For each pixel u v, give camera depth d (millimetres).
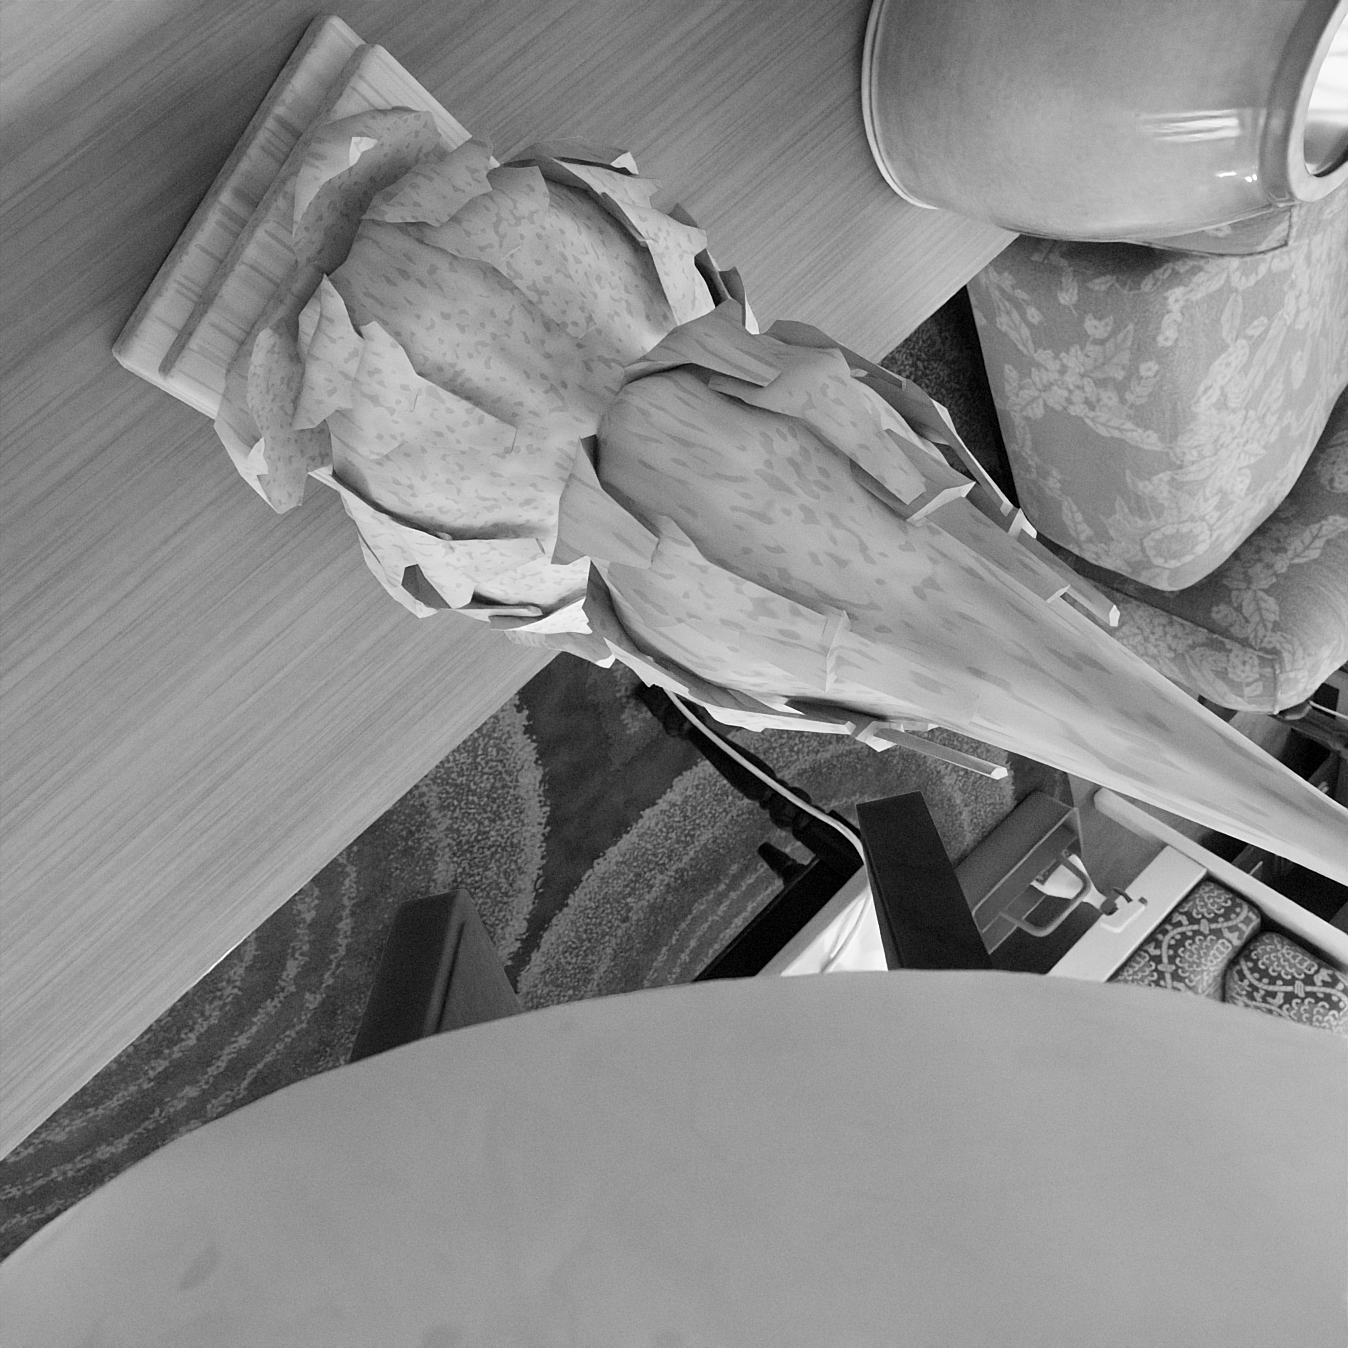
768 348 132
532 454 158
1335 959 1990
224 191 193
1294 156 218
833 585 117
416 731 291
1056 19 225
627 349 157
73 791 241
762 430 120
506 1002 69
